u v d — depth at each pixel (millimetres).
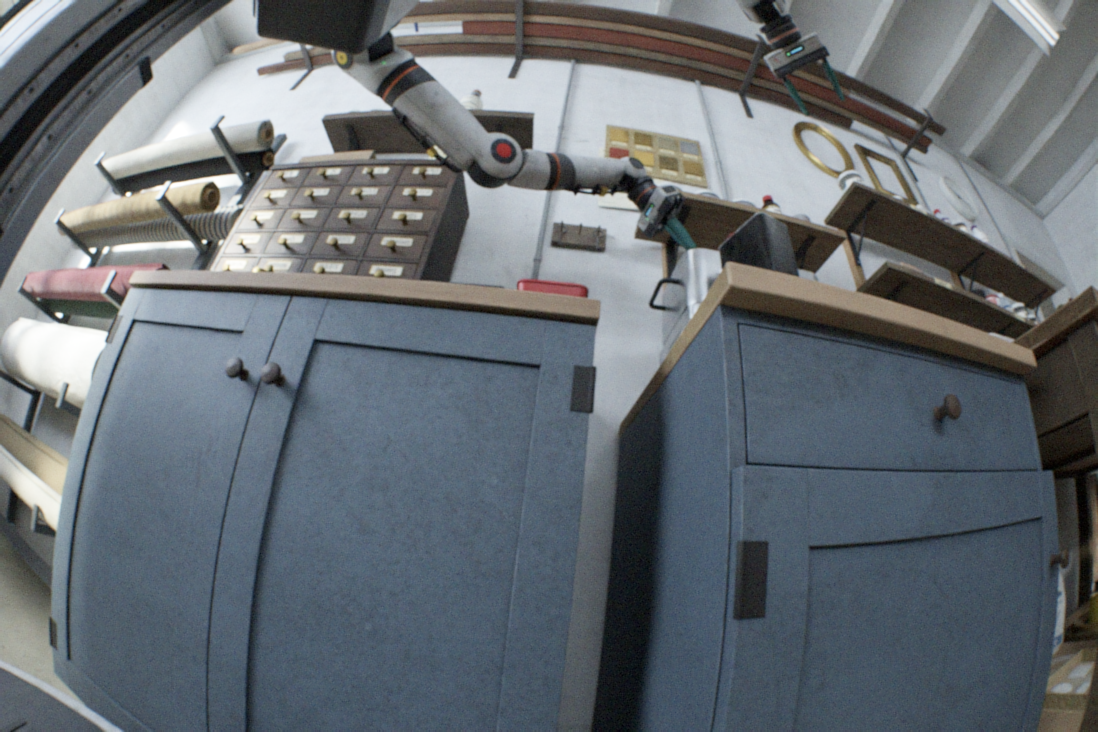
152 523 400
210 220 912
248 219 827
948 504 300
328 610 395
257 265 773
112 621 324
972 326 992
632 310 1019
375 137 1154
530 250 1075
